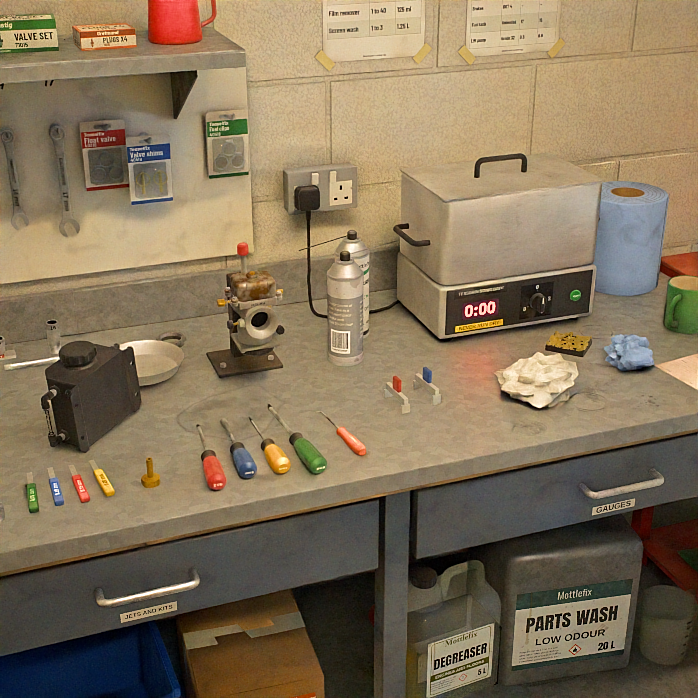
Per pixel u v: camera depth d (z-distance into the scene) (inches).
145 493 63.82
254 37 80.14
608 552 85.76
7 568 59.21
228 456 67.54
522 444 68.78
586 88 91.52
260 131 83.17
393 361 79.50
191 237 84.16
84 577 62.85
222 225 84.65
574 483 73.21
